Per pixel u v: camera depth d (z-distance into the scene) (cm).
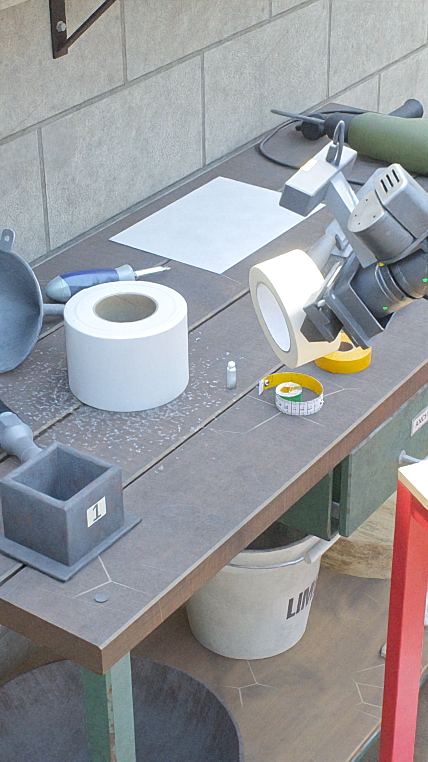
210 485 162.6
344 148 142.5
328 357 183.4
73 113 213.8
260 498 160.3
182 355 177.4
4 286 189.1
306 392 179.8
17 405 178.0
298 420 174.2
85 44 211.4
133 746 156.6
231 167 243.1
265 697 226.4
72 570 148.6
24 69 202.1
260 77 253.7
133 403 175.6
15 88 201.7
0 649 239.3
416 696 182.6
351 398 178.4
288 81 262.0
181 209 228.0
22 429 166.5
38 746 213.5
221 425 173.4
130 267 203.6
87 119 217.0
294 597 227.5
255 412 175.9
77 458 153.8
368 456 185.4
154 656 234.9
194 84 237.6
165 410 176.6
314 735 219.2
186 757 210.6
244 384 181.6
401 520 168.7
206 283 205.9
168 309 176.7
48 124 209.9
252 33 247.5
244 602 224.9
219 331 193.7
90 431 172.8
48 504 146.5
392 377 182.7
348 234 139.0
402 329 193.5
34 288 186.1
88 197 222.9
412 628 176.1
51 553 149.9
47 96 207.8
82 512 147.9
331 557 252.4
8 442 166.0
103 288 181.9
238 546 157.0
